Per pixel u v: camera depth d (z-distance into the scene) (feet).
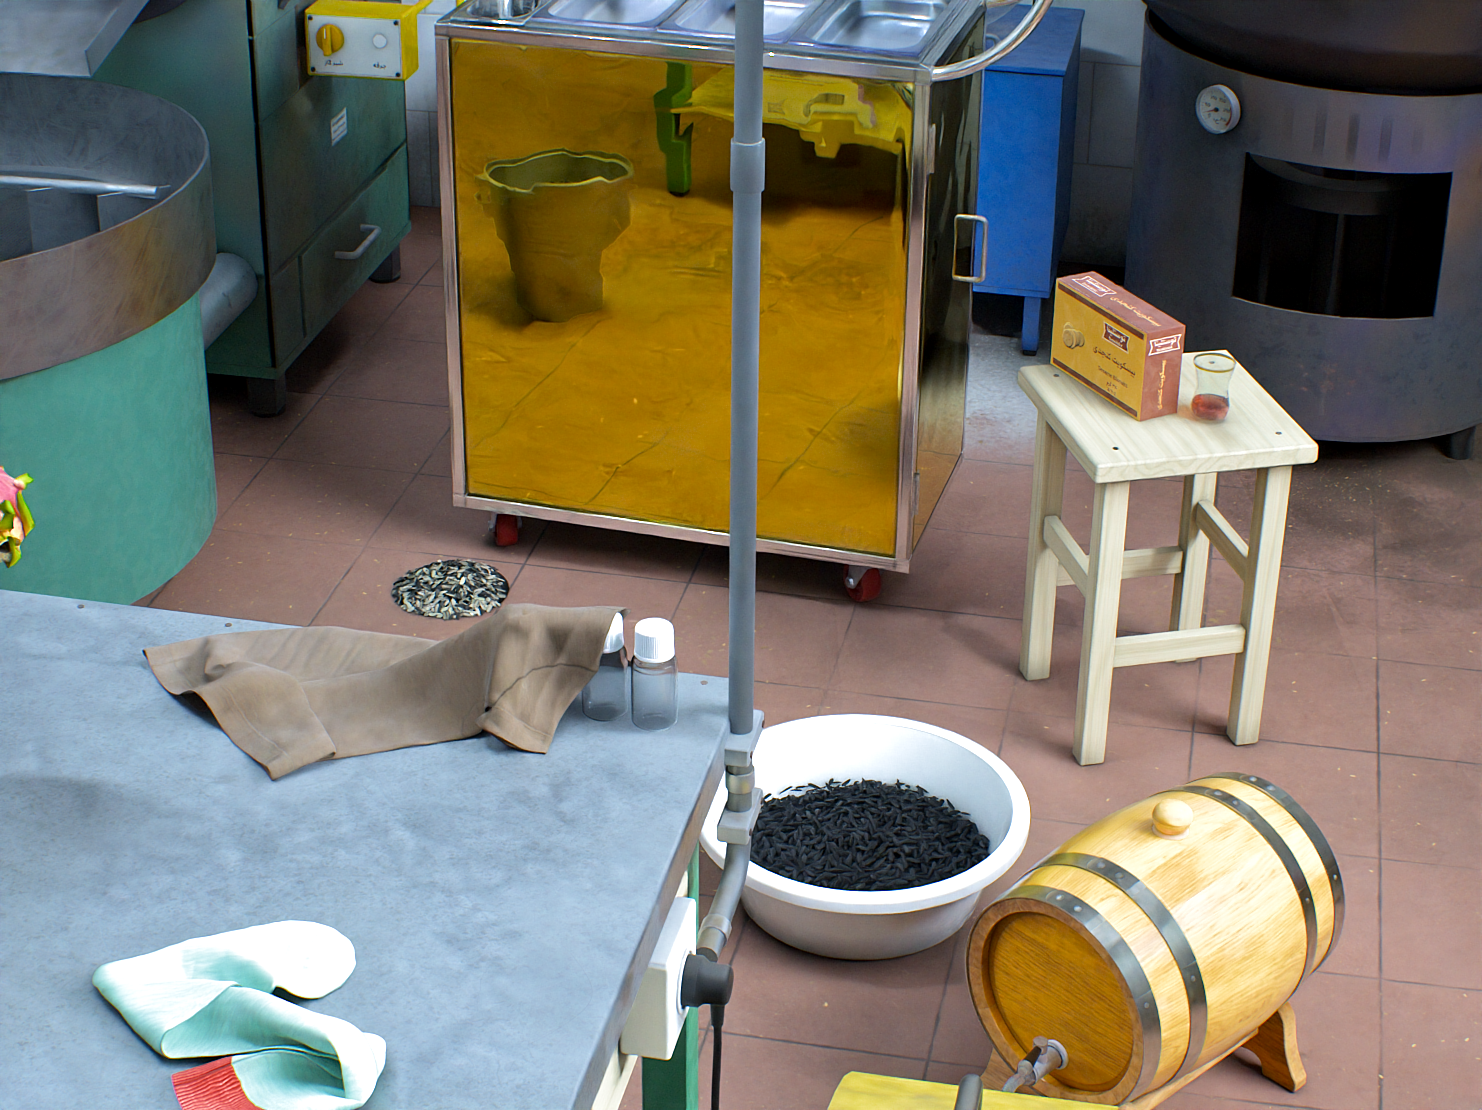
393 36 13.256
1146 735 11.164
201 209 11.197
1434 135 12.346
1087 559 10.815
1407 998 9.529
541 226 11.541
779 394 11.596
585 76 11.145
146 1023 5.112
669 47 10.953
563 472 12.103
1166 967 8.172
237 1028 5.135
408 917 5.544
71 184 11.030
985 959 8.649
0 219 11.936
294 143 13.532
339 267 14.410
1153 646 10.762
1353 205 13.168
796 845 10.069
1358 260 14.912
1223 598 12.256
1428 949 9.800
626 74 11.087
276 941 5.443
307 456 13.471
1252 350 13.058
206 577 12.296
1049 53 14.105
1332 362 12.926
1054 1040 8.524
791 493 11.812
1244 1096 9.030
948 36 11.106
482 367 11.963
